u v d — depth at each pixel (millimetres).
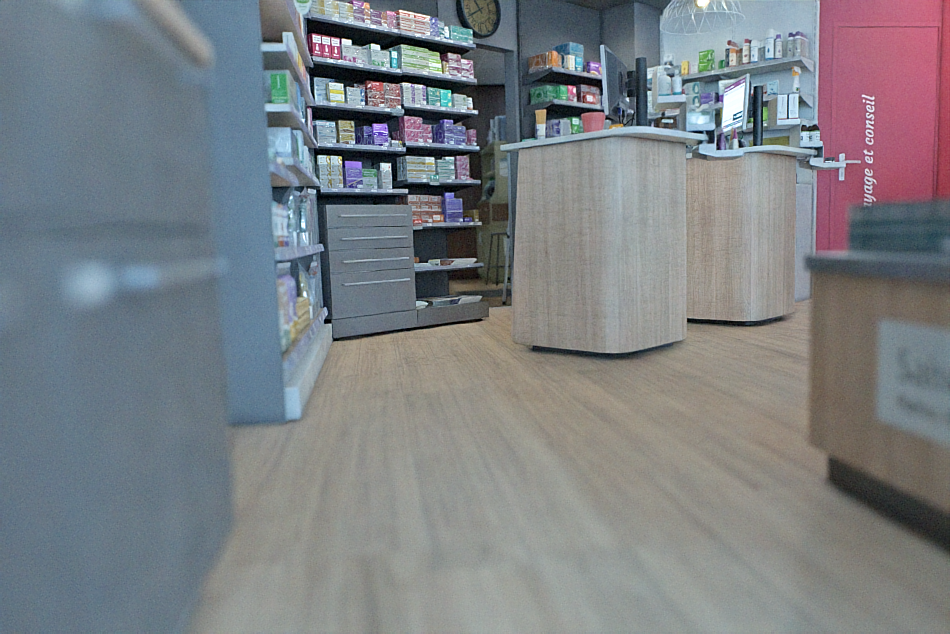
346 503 1689
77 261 648
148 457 814
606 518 1547
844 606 1160
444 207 4948
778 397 2567
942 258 1322
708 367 3155
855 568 1286
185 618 926
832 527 1461
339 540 1483
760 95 4622
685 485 1728
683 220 3662
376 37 4640
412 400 2723
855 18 5683
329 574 1334
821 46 5671
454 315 4952
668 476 1794
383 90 4542
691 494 1668
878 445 1486
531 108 5786
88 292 668
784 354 3403
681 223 3650
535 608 1188
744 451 1970
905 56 5771
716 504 1603
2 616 495
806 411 2364
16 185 544
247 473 1933
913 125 5841
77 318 642
